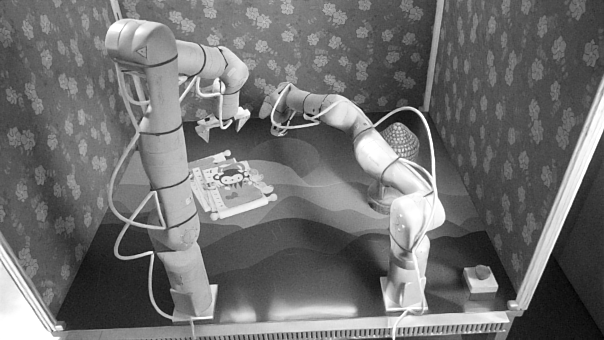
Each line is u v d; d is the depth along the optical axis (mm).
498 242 1310
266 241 1403
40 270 1155
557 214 965
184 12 1716
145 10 1708
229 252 1373
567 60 928
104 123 1568
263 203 1523
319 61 1848
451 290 1228
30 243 1120
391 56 1842
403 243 1044
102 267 1348
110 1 1666
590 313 1953
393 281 1149
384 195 1459
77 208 1356
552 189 1008
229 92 1129
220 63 1016
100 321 1198
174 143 891
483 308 1178
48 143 1219
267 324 1172
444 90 1740
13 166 1069
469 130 1497
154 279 1303
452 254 1328
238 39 1784
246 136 1885
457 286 1237
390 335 1173
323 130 1896
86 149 1430
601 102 801
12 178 1063
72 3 1386
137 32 772
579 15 881
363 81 1907
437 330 1169
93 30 1519
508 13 1178
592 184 1893
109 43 789
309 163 1716
